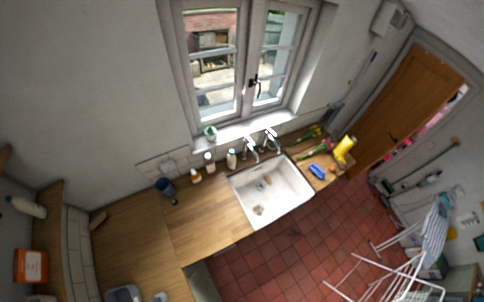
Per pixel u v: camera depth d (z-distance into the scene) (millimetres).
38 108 268
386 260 1363
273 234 1630
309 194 1037
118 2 223
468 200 661
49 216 396
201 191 976
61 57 231
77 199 665
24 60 156
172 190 904
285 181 1325
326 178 1071
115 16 247
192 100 750
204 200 942
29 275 193
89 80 332
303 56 798
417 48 815
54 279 270
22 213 319
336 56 765
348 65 895
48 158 399
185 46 515
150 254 733
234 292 1273
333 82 998
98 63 314
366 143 1776
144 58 384
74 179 560
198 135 959
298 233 1637
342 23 558
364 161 1768
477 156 540
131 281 630
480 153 503
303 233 1637
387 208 1762
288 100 1113
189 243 791
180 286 655
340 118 1787
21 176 339
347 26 583
